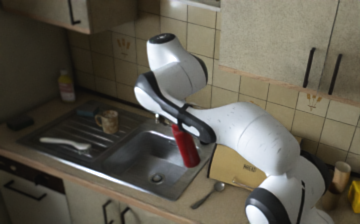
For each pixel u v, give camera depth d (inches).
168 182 65.54
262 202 25.14
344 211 57.65
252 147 26.30
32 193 63.49
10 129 63.61
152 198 54.01
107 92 77.42
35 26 65.91
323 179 28.59
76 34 72.66
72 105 73.52
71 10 52.51
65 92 72.84
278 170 26.04
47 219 66.06
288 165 26.16
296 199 26.06
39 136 63.31
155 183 64.74
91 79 77.18
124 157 65.26
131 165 67.92
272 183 26.62
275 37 45.71
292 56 46.16
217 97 68.42
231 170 58.25
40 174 59.49
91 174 56.62
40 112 69.62
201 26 62.43
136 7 64.67
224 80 66.08
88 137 65.13
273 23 44.93
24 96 67.74
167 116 29.74
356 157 64.47
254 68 48.79
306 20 43.38
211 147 67.59
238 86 65.69
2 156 60.75
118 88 75.81
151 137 69.73
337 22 42.28
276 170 26.01
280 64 47.24
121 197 53.84
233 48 48.43
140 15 65.51
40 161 57.52
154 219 55.15
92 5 54.25
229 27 47.17
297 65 46.51
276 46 46.24
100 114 72.37
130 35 68.34
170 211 52.41
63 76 71.44
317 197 27.96
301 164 27.94
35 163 57.19
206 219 51.93
